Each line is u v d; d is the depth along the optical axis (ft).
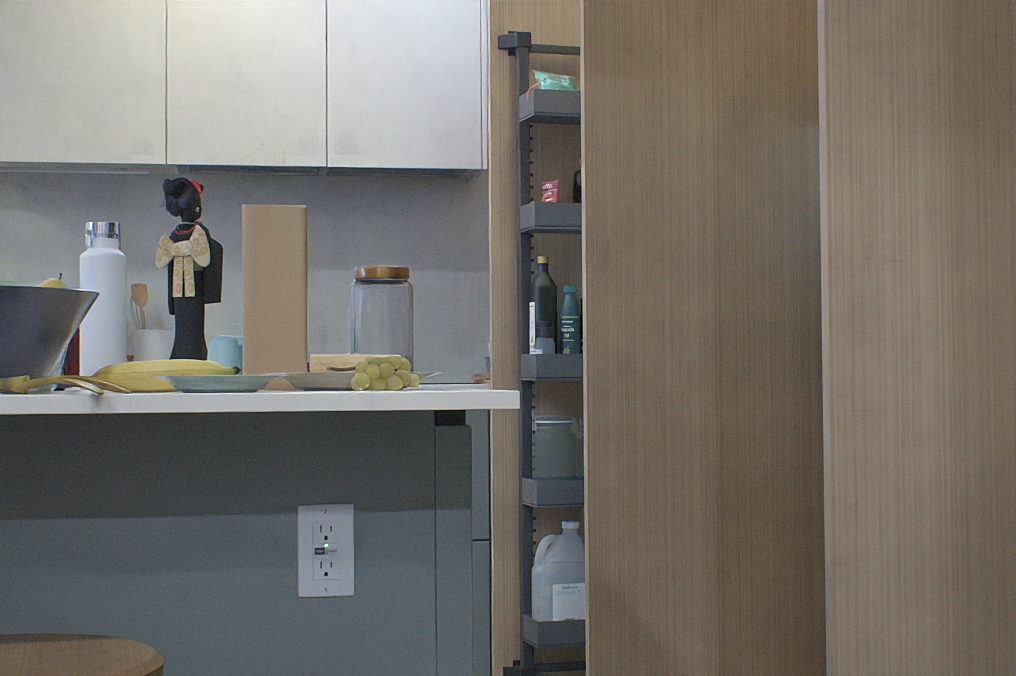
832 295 5.291
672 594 9.203
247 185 15.260
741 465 9.368
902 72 5.365
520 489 12.882
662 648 9.172
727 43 9.428
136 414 6.108
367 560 6.242
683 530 9.238
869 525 5.290
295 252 6.700
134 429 6.105
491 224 13.027
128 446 6.099
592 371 9.092
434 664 6.275
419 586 6.274
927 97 5.379
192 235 7.883
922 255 5.357
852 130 5.324
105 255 8.023
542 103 12.571
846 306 5.299
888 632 5.291
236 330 15.198
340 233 15.399
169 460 6.124
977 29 5.422
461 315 15.578
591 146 9.134
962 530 5.353
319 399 5.247
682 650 9.211
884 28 5.357
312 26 14.237
